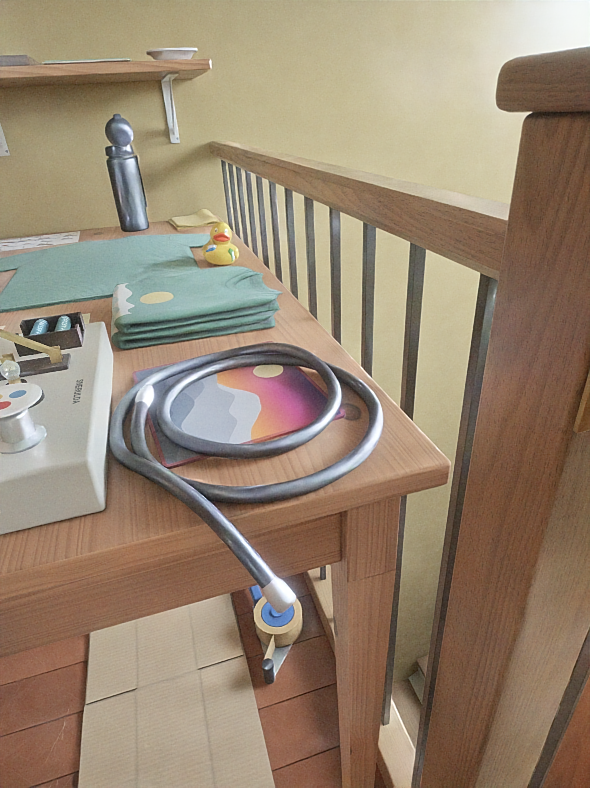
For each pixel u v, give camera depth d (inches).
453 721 19.69
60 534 14.66
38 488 14.32
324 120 58.02
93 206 55.28
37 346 19.36
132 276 37.31
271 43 52.92
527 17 59.16
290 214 33.59
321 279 67.30
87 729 37.69
